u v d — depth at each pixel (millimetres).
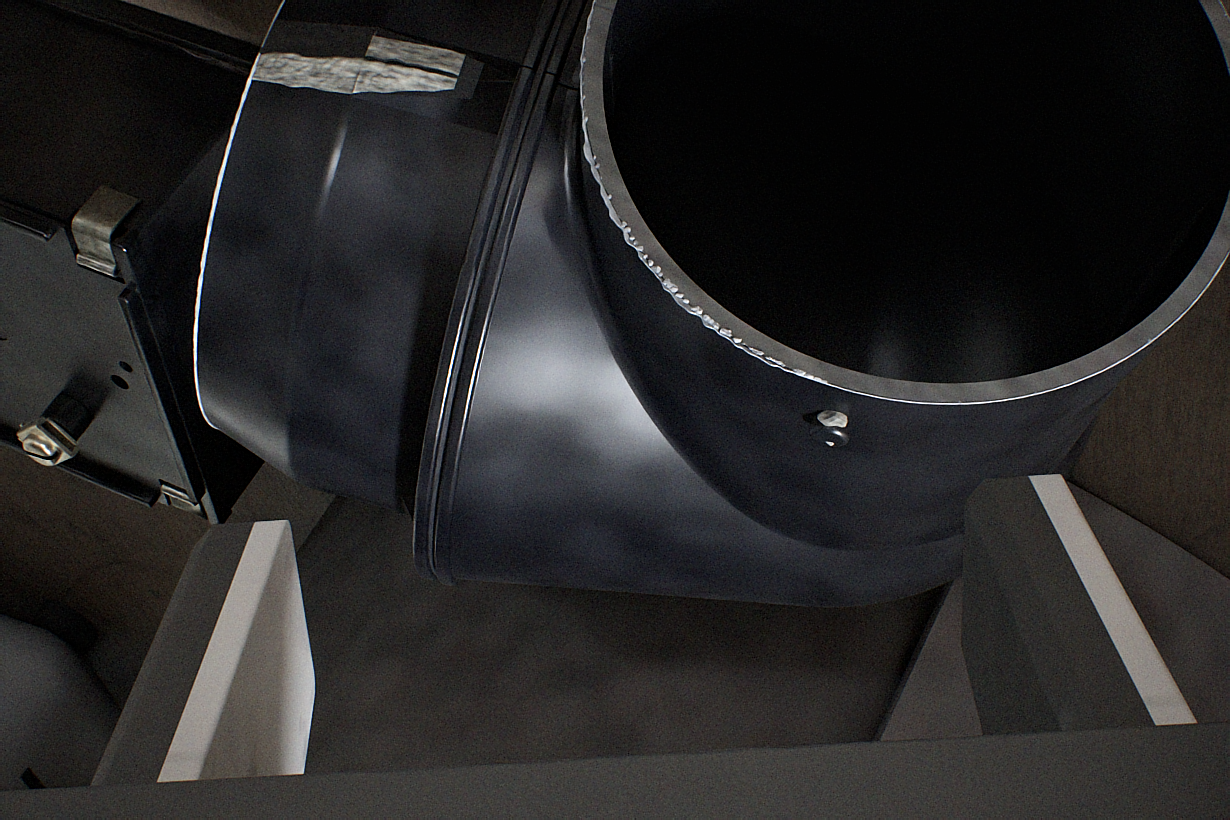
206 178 375
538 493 267
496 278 252
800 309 340
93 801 126
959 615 348
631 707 351
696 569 279
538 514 270
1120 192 275
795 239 338
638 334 247
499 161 252
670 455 263
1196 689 354
